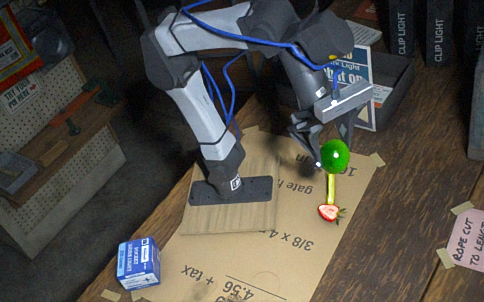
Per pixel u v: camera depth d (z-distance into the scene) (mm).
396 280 1034
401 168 1220
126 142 3011
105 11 4161
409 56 1470
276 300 1061
